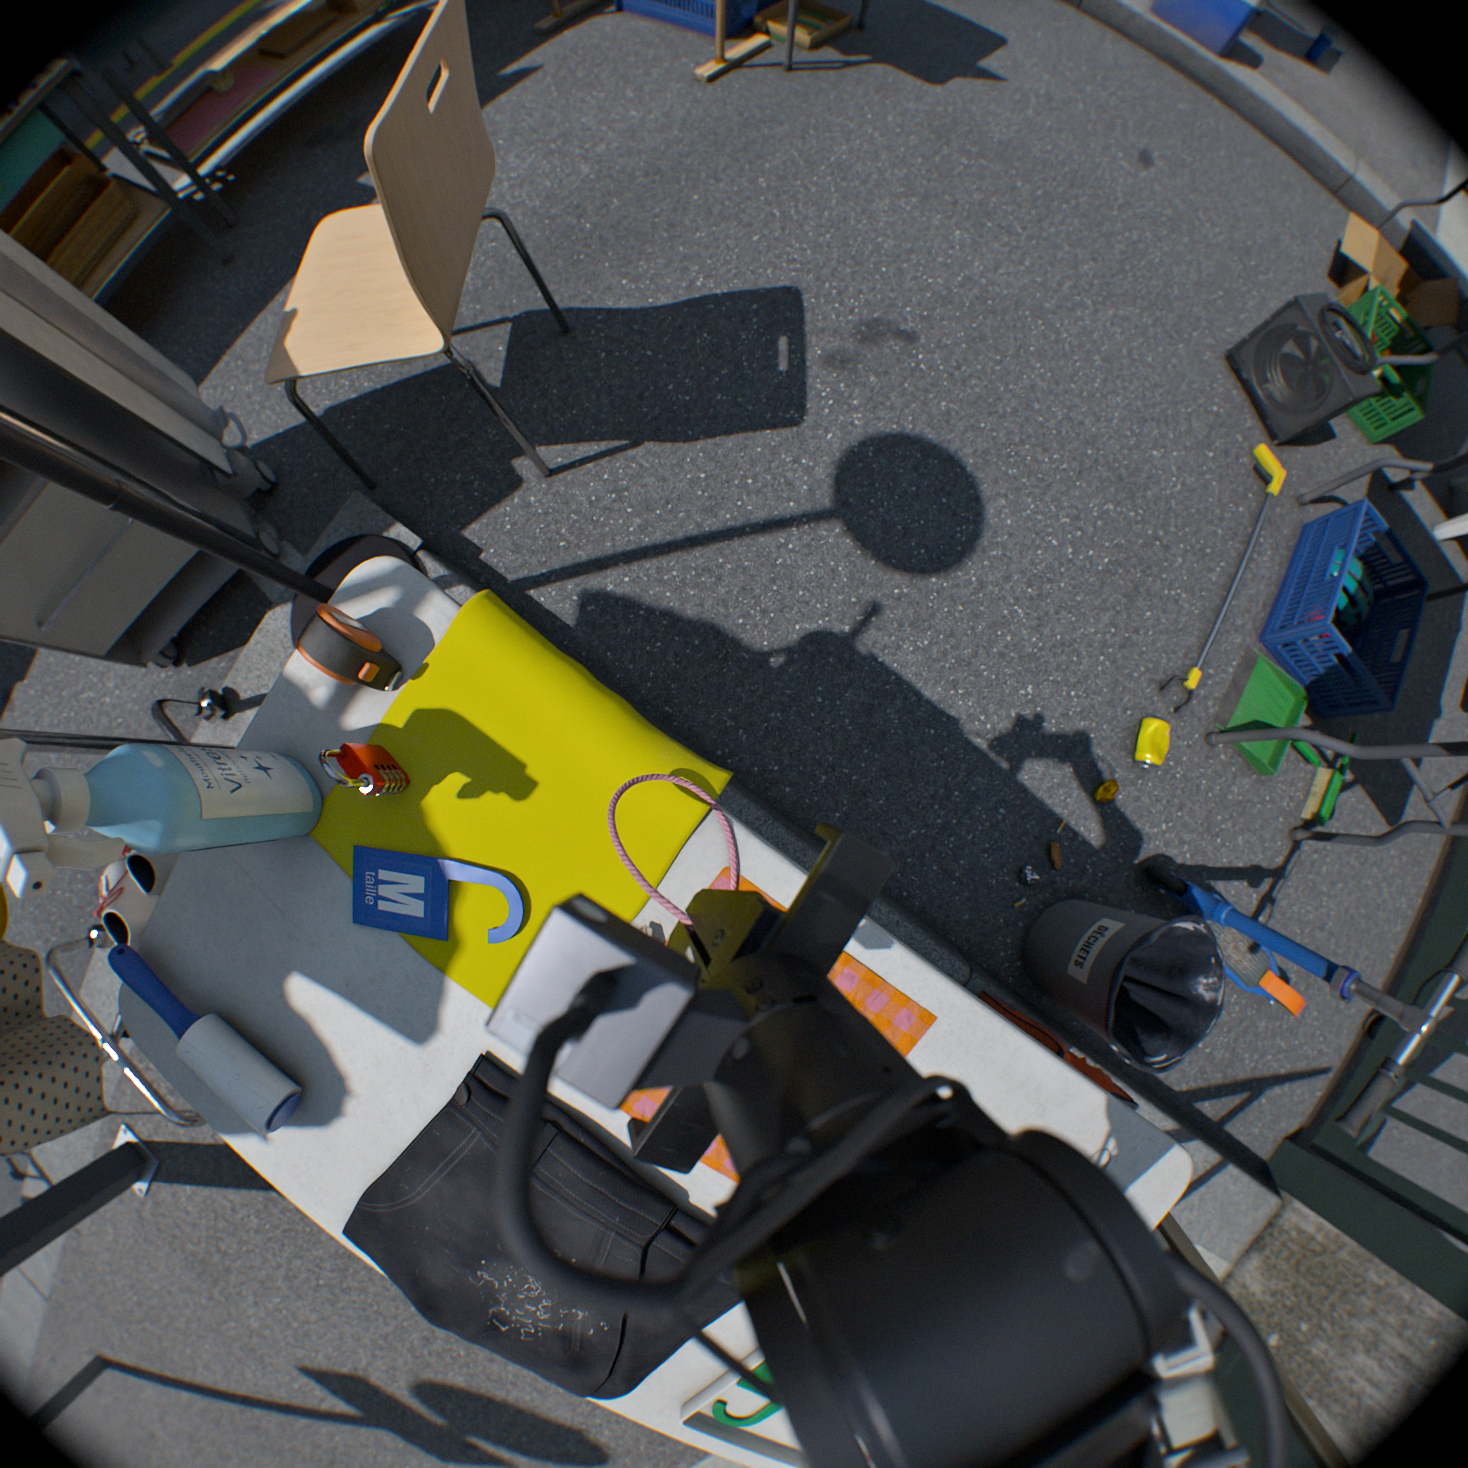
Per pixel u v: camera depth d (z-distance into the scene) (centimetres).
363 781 36.9
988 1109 41.8
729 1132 14.5
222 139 98.8
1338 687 106.8
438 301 66.1
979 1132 11.7
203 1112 41.4
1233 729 117.4
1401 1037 100.5
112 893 85.6
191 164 97.2
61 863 19.7
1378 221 109.3
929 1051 42.0
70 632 83.9
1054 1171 8.9
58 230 88.2
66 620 81.2
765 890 42.4
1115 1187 8.1
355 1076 41.7
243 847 42.3
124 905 84.9
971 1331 6.8
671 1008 14.2
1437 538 119.8
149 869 87.4
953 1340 6.8
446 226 60.5
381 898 41.7
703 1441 40.3
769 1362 7.1
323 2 98.6
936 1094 13.1
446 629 43.0
